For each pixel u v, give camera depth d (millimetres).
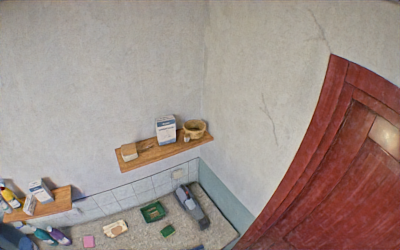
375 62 211
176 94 894
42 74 477
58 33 444
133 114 814
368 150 336
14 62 367
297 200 657
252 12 509
